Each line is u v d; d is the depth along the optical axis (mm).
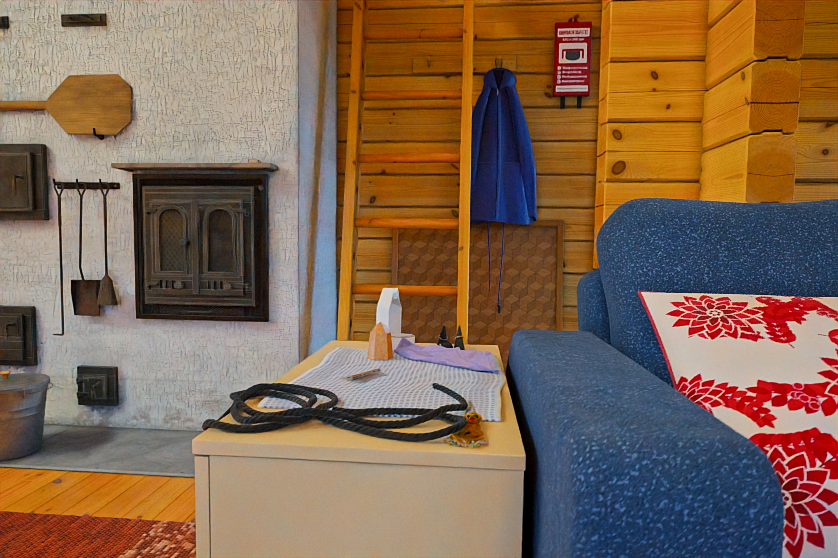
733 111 1335
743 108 1286
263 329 2276
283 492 665
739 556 426
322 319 2619
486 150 2650
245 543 675
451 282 2790
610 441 463
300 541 668
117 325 2333
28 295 2361
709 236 946
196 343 2304
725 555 426
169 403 2336
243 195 2207
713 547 427
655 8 1501
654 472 439
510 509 641
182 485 1824
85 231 2316
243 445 664
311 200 2402
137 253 2277
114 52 2249
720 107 1405
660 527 430
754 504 424
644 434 474
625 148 1534
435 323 2795
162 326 2313
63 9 2255
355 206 2412
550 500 563
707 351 770
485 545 647
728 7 1377
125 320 2328
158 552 1422
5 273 2364
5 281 2366
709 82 1474
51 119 2293
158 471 1920
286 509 667
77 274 2332
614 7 1511
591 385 645
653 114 1521
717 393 719
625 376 695
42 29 2271
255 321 2250
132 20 2234
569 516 458
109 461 2000
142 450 2107
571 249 2760
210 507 676
